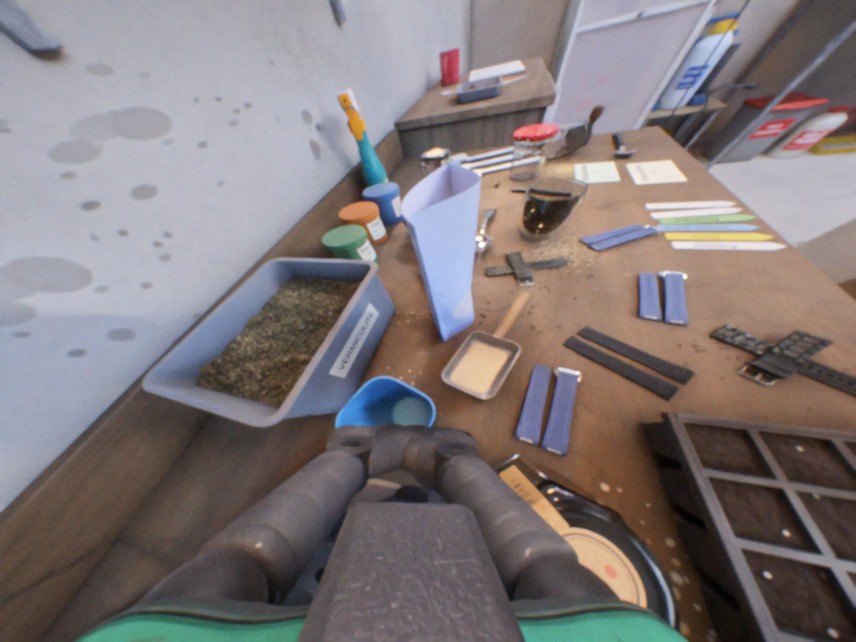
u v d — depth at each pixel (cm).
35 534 16.7
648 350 23.0
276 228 34.3
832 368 19.5
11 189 15.0
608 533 9.9
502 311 29.2
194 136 23.6
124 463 20.6
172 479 23.4
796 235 121.3
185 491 22.5
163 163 21.7
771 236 28.8
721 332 22.4
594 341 24.5
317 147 39.8
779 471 13.2
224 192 27.0
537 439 19.6
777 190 144.9
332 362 19.6
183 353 20.9
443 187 16.2
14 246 15.4
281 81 31.8
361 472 6.9
